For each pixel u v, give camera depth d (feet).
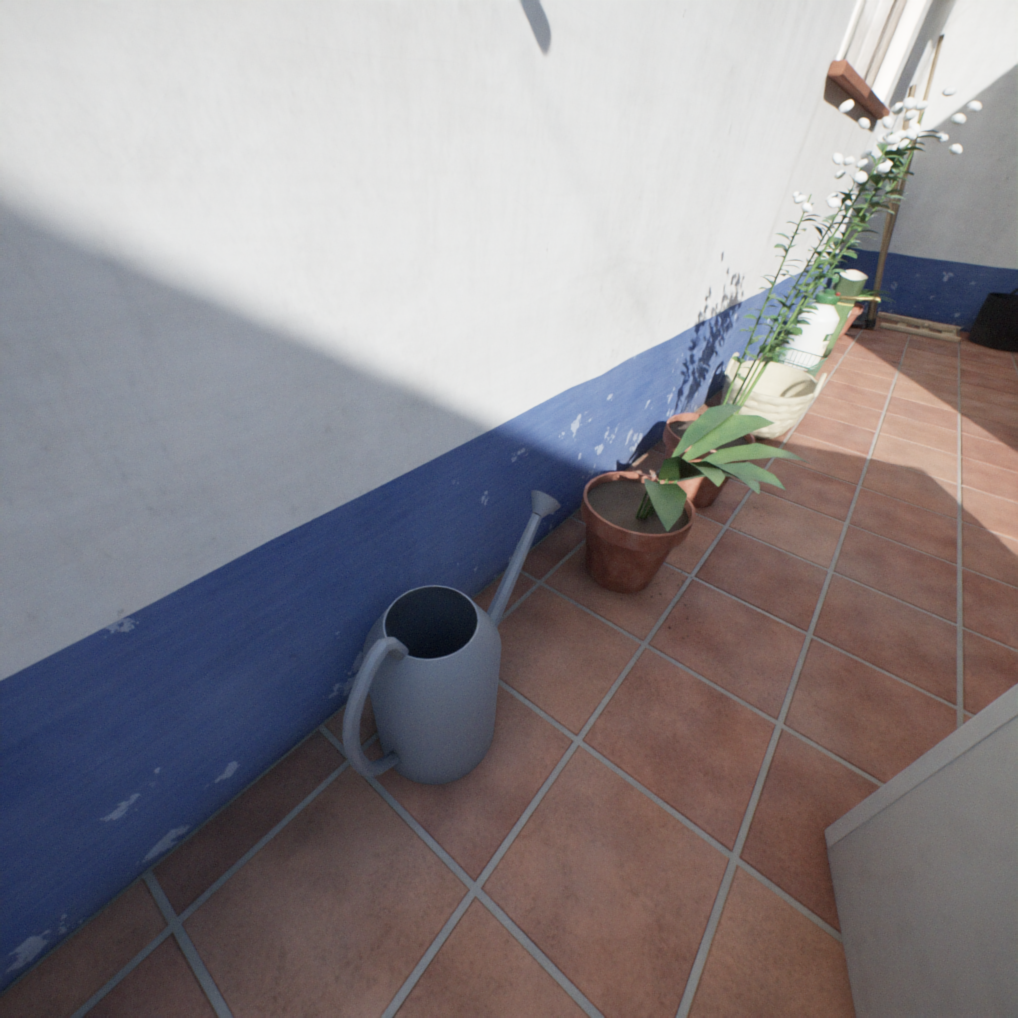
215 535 1.481
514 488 2.915
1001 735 1.385
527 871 1.928
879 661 2.884
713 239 3.765
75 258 0.972
